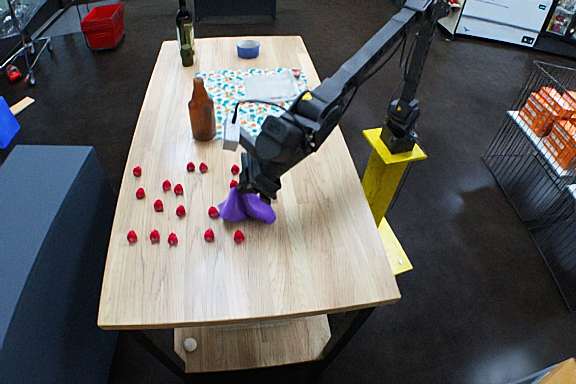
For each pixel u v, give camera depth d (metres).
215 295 0.622
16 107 2.257
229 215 0.698
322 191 0.812
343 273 0.672
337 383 1.224
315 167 0.864
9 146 1.973
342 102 0.622
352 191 0.819
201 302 0.610
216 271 0.656
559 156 1.572
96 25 2.620
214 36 3.142
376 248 0.716
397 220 1.782
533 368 1.244
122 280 0.622
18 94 2.409
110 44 2.828
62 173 0.905
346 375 1.246
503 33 3.736
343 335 0.867
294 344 1.117
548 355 1.281
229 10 3.354
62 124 2.147
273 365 1.063
